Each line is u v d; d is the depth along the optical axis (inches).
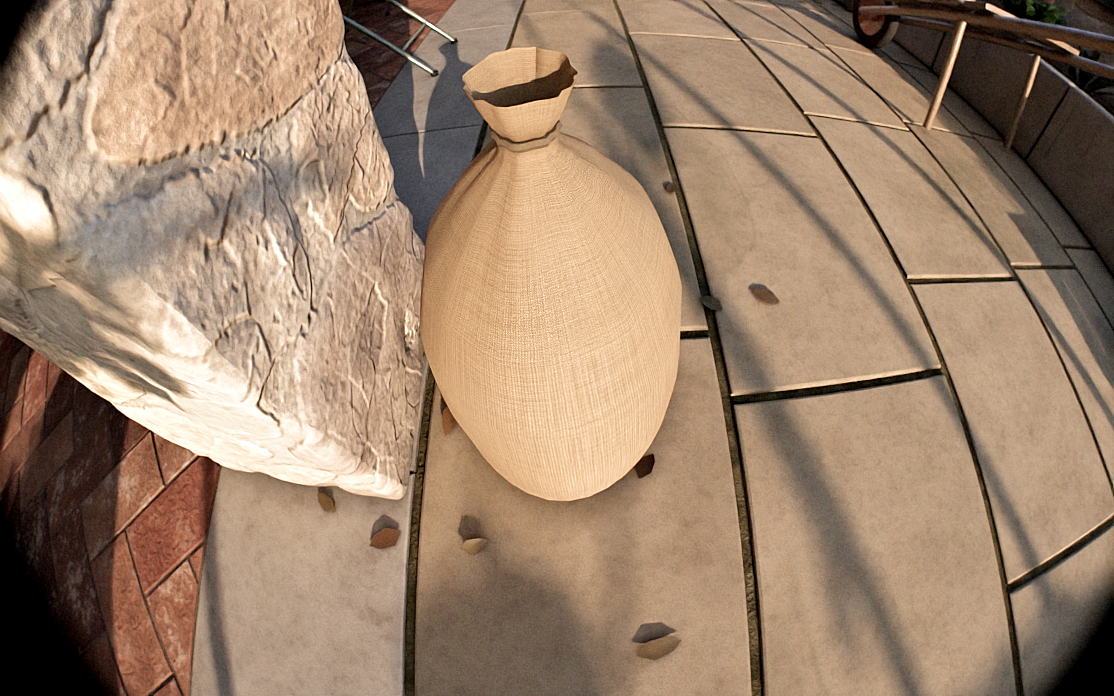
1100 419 17.18
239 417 10.52
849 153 35.70
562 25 55.49
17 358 23.60
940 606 13.53
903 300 25.33
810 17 65.00
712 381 22.82
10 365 23.02
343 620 15.22
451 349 12.63
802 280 26.63
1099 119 24.23
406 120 40.39
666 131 36.92
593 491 17.26
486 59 10.89
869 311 24.93
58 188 3.86
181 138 6.80
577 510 19.12
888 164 35.01
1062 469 15.99
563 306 11.56
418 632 15.31
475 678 14.08
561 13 59.45
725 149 35.30
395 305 20.14
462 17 61.85
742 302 25.75
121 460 18.84
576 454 13.92
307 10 10.89
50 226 3.84
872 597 14.78
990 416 19.45
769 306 25.51
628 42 51.10
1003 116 40.71
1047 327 22.88
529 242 11.23
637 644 15.07
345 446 14.32
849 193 32.07
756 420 21.27
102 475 17.83
